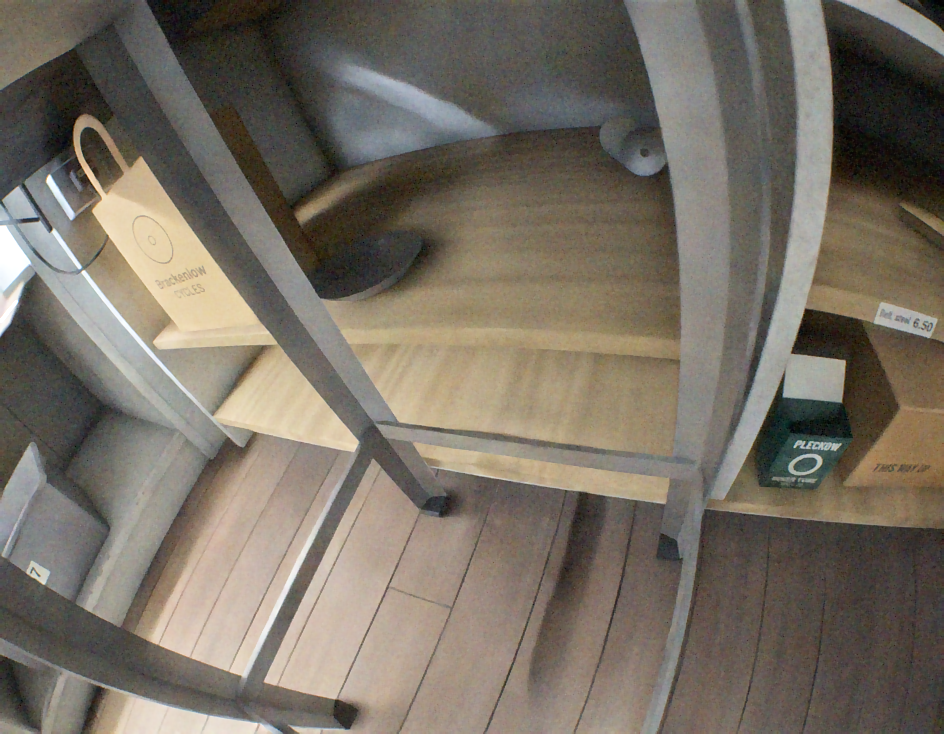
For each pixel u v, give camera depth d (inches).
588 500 18.47
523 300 11.51
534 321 10.80
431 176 22.12
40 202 12.36
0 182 7.63
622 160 14.52
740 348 5.36
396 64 22.49
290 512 23.85
